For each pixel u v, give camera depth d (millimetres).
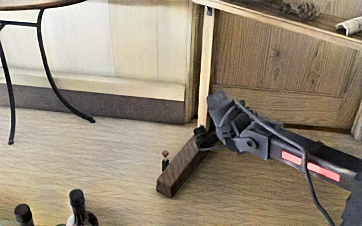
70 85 2570
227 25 2362
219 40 2424
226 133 1006
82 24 2373
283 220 2160
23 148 2501
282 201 2250
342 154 861
